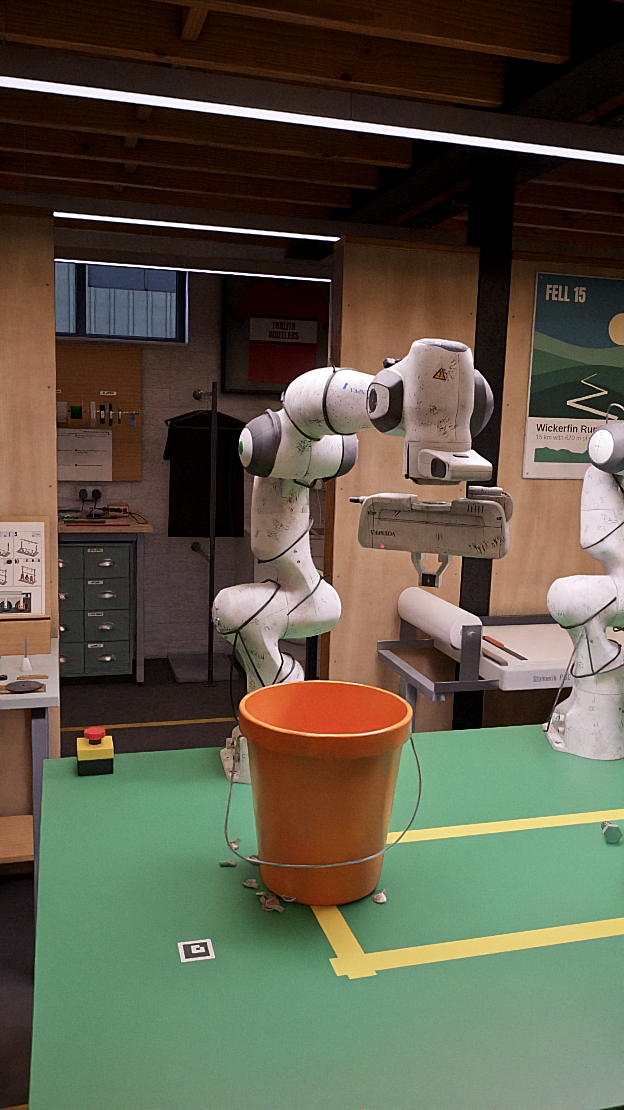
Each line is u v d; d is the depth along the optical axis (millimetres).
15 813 2888
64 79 1999
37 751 2301
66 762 1808
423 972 1161
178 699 4776
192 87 2075
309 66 2589
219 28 2507
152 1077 963
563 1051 1023
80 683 4969
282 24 2551
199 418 5015
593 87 2494
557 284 3105
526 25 2362
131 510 5365
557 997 1119
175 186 3961
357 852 1295
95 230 4950
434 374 1125
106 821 1556
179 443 5015
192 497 5074
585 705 1928
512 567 3239
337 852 1282
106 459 5257
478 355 3074
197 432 5021
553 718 2019
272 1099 937
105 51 2457
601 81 2449
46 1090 939
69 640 4881
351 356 2952
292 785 1262
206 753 1880
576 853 1496
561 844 1526
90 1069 971
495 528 1147
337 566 3055
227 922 1260
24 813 2896
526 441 3168
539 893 1365
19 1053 2128
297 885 1301
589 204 4109
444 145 3415
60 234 5016
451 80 2709
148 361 5255
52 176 3822
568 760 1907
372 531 1208
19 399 2693
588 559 3321
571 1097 954
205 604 5583
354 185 3808
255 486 1673
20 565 2673
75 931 1226
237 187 4034
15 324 2657
